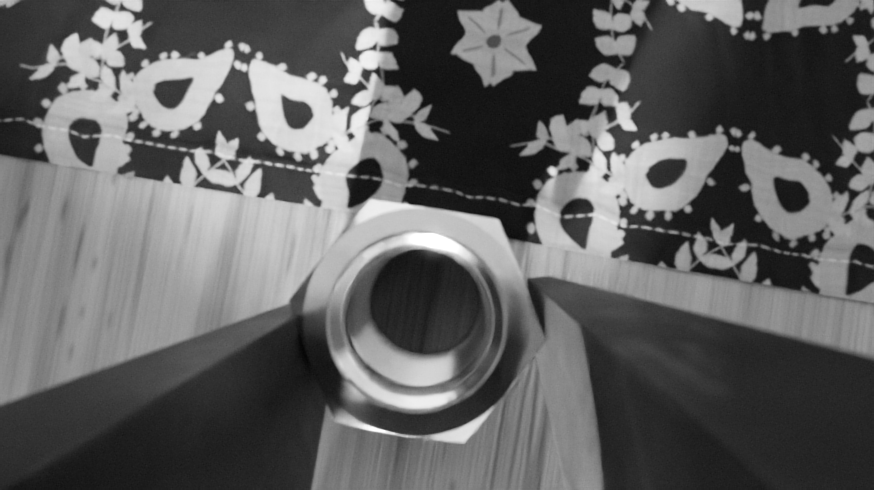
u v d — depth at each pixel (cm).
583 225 11.1
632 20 11.3
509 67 11.3
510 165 11.2
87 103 11.3
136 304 11.2
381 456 11.0
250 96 11.3
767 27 11.3
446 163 11.2
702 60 11.2
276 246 11.2
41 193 11.3
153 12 11.4
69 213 11.3
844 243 11.1
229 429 5.5
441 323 11.1
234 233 11.2
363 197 11.2
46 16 11.4
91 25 11.4
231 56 11.3
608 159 11.2
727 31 11.3
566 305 6.7
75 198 11.3
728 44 11.3
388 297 11.1
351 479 11.0
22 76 11.3
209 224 11.2
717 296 11.1
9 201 11.3
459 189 11.2
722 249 11.1
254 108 11.3
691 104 11.2
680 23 11.3
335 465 11.0
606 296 7.1
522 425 11.0
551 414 8.3
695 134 11.2
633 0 11.3
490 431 11.0
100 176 11.3
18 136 11.3
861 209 11.1
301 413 7.8
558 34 11.3
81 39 11.3
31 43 11.4
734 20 11.3
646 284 11.1
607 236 11.1
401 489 11.0
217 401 5.3
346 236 8.0
